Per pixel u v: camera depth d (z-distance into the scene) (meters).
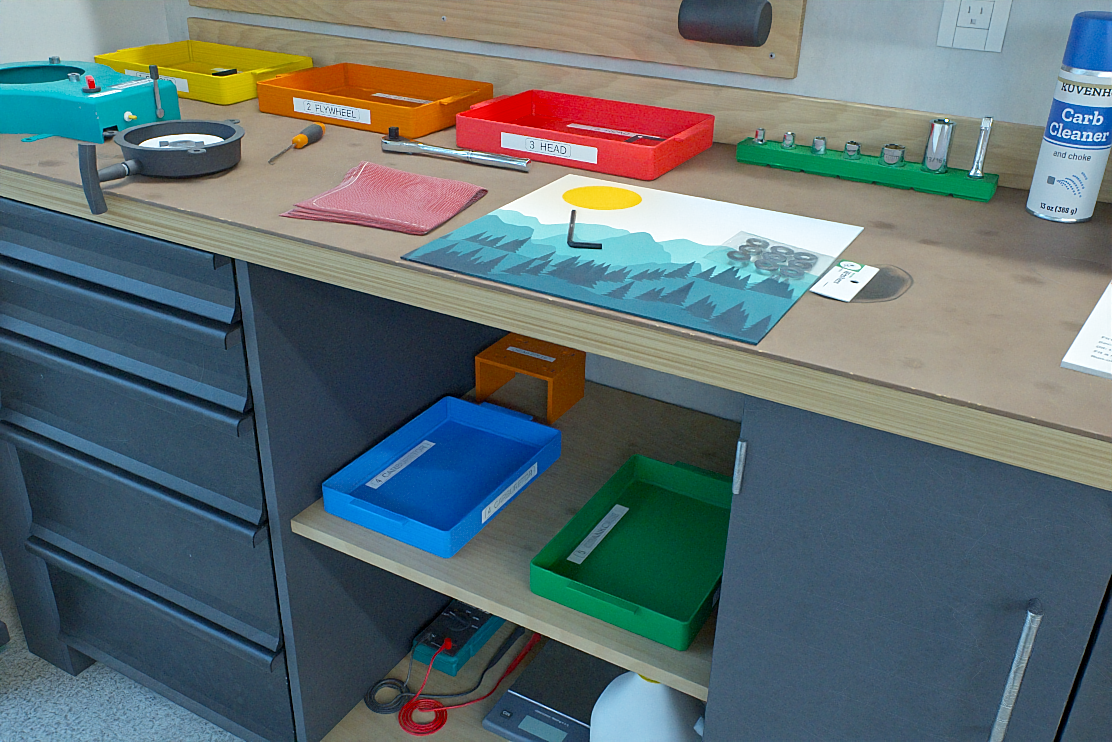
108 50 1.653
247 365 1.144
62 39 1.578
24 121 1.262
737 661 0.914
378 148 1.245
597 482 1.319
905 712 0.844
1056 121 1.020
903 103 1.193
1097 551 0.709
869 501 0.783
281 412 1.169
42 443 1.381
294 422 1.193
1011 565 0.745
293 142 1.228
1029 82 1.119
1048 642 0.754
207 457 1.232
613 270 0.891
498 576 1.144
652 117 1.312
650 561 1.168
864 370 0.734
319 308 1.182
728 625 0.902
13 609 1.759
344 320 1.228
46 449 1.374
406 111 1.272
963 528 0.753
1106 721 0.756
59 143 1.233
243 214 1.012
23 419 1.404
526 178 1.145
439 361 1.440
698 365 0.792
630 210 1.042
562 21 1.349
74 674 1.668
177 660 1.470
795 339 0.779
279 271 1.108
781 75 1.233
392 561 1.165
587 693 1.464
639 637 1.060
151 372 1.207
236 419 1.144
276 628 1.304
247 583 1.298
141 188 1.080
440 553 1.166
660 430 1.441
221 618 1.348
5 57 1.506
